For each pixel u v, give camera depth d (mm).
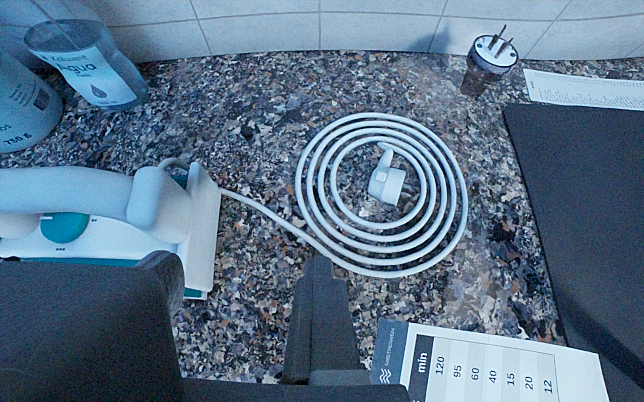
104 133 328
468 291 258
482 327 246
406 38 350
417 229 276
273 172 305
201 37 341
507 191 296
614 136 319
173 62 371
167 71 365
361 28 338
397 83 351
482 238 277
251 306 256
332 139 320
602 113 333
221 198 295
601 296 250
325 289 89
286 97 342
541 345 234
